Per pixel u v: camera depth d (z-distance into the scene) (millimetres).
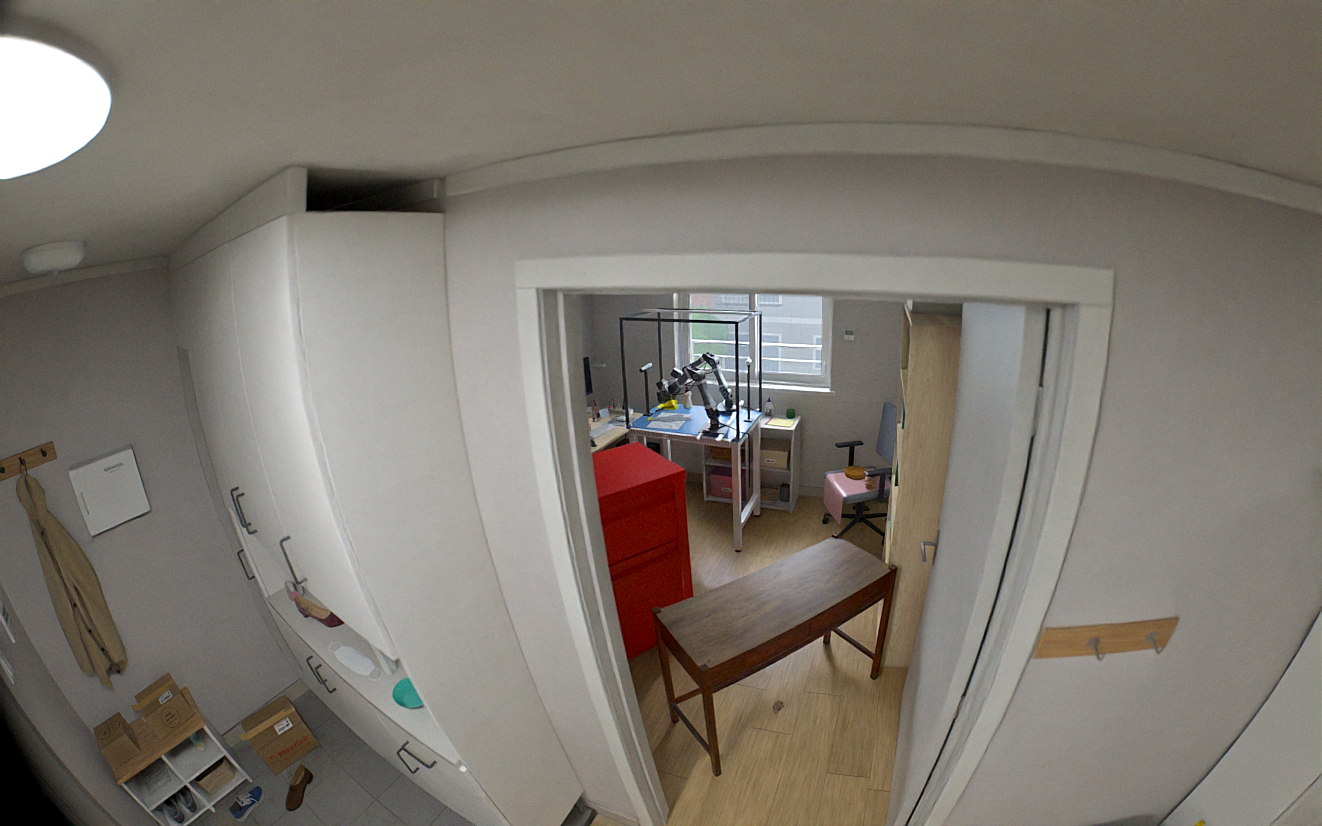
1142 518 643
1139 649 665
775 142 671
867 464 4050
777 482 4264
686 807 1361
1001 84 432
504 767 905
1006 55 358
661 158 716
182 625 772
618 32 342
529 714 1064
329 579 691
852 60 415
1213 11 183
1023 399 785
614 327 4397
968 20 305
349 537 637
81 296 476
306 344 572
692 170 726
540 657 1073
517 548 989
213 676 832
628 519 2117
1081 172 585
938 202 649
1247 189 491
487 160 765
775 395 4135
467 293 885
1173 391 600
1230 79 263
